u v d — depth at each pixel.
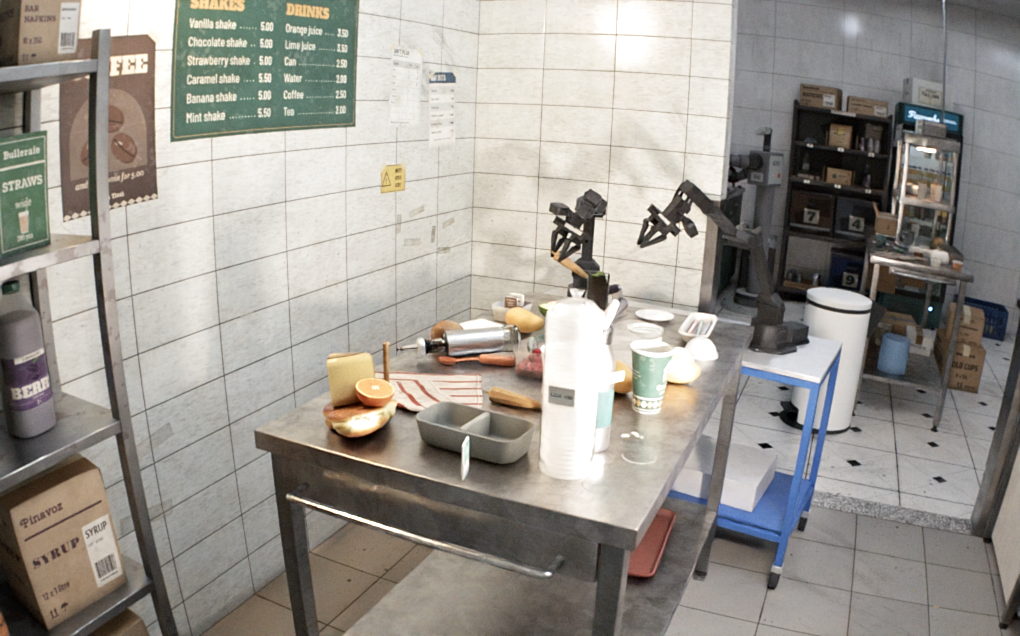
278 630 2.131
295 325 2.280
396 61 2.463
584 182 2.972
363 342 2.646
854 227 5.998
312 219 2.253
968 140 5.644
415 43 2.543
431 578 2.017
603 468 1.305
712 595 2.406
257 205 2.012
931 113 5.233
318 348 2.411
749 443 3.568
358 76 2.295
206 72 1.703
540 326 2.021
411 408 1.497
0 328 1.145
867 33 5.724
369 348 2.688
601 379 1.301
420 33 2.555
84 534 1.329
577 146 2.934
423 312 2.995
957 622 2.188
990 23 5.150
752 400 4.114
